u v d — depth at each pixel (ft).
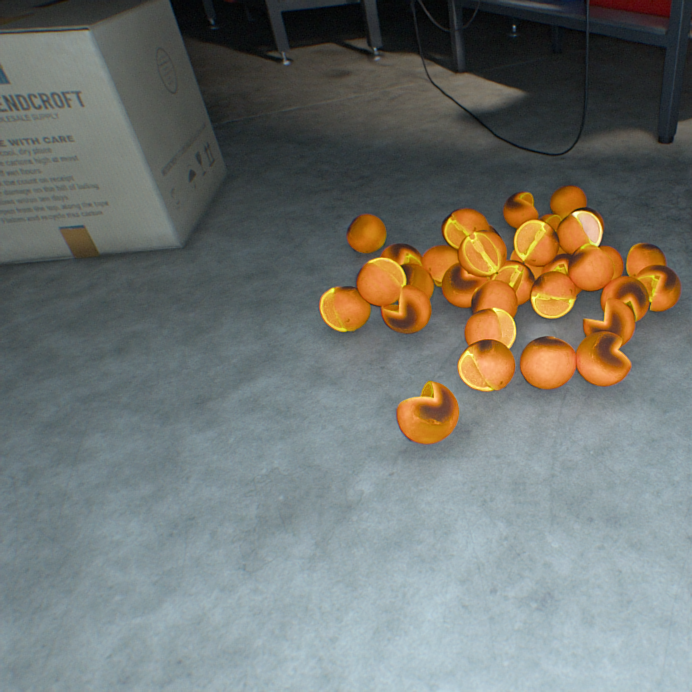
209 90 7.377
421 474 2.412
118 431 2.641
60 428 2.663
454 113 6.406
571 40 9.465
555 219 3.780
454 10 7.353
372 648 1.857
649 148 5.423
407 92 7.130
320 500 2.317
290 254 3.929
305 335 3.196
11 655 1.860
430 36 9.955
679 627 1.892
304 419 2.680
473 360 2.738
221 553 2.137
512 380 2.869
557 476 2.391
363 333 3.201
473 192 4.693
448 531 2.194
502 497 2.313
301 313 3.366
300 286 3.601
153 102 3.849
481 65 8.190
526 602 1.968
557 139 5.668
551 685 1.760
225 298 3.508
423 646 1.859
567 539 2.157
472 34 10.029
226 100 6.993
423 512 2.263
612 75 7.608
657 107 6.446
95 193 3.707
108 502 2.328
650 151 5.360
